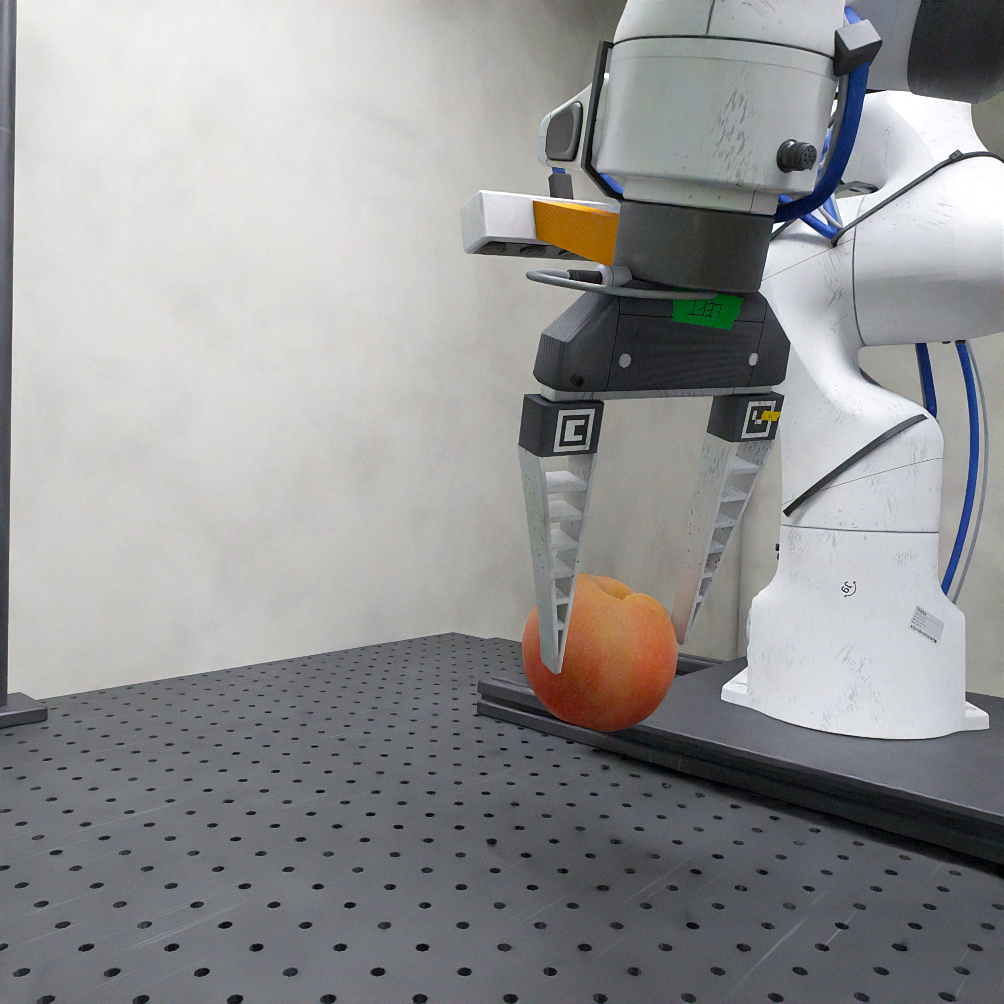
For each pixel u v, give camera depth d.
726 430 0.396
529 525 0.373
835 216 0.581
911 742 0.557
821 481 0.587
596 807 0.520
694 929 0.386
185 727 0.655
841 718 0.569
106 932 0.362
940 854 0.468
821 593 0.588
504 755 0.613
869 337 0.604
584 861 0.445
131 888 0.401
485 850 0.454
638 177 0.328
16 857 0.428
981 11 0.324
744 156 0.298
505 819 0.497
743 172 0.300
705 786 0.563
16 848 0.439
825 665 0.581
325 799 0.519
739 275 0.329
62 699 0.722
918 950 0.369
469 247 0.429
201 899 0.392
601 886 0.420
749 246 0.326
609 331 0.331
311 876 0.418
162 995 0.320
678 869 0.439
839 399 0.582
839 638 0.578
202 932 0.364
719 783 0.569
